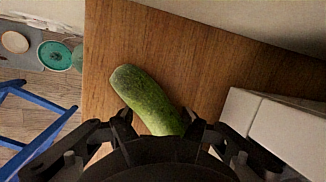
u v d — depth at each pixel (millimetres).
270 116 122
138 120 176
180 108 185
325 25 107
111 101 160
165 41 153
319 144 91
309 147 95
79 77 956
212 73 181
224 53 176
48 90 934
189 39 159
